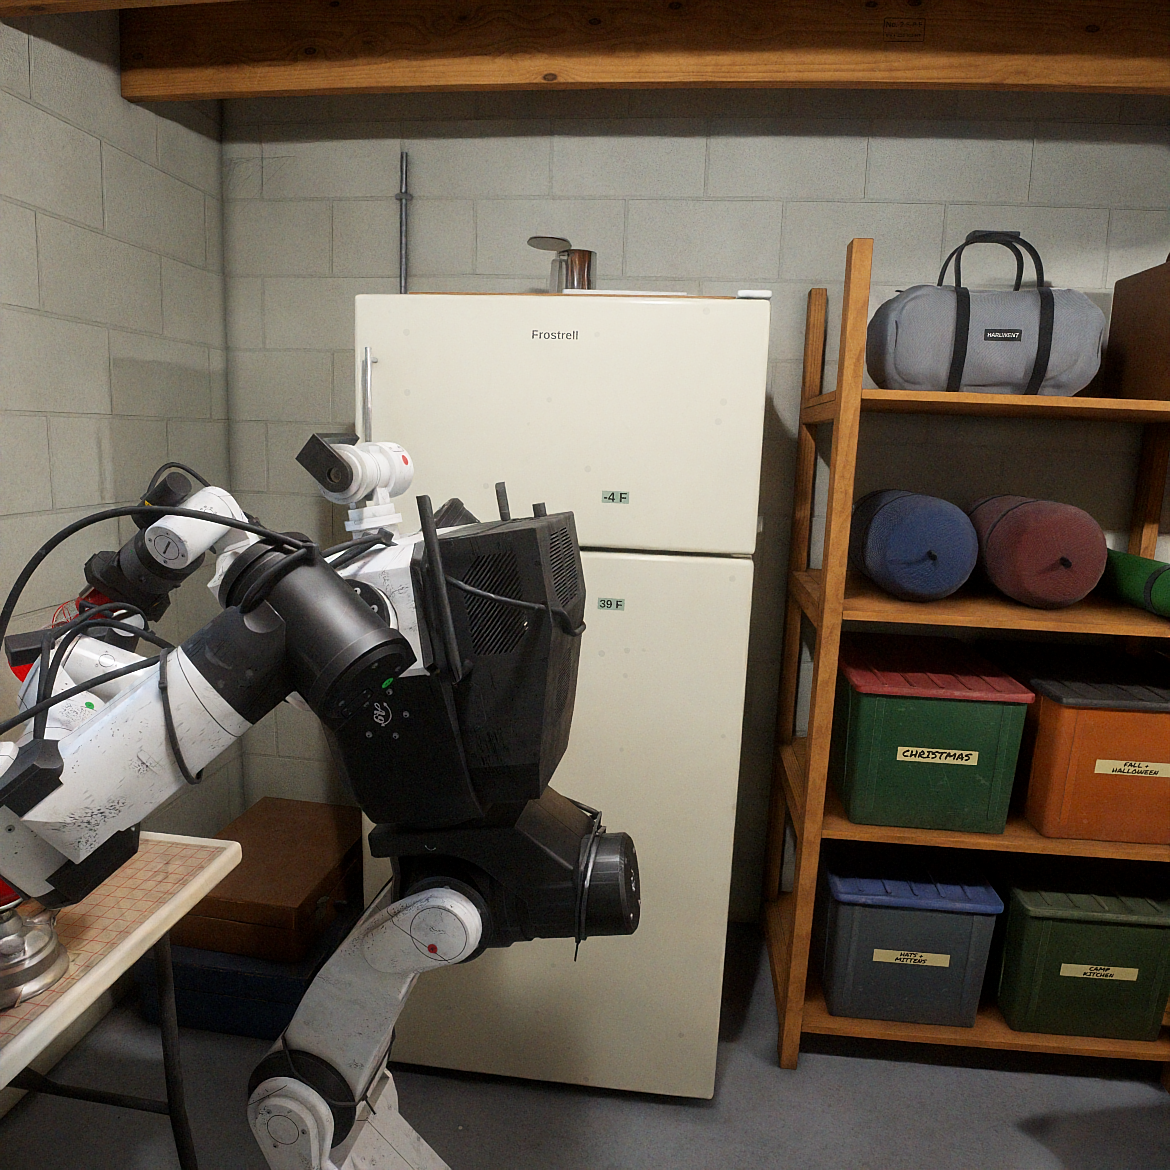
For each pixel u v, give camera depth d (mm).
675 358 1439
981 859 2025
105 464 1833
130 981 2002
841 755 1873
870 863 1918
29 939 938
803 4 1603
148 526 1068
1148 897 1780
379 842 909
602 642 1542
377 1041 971
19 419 1577
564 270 1880
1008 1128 1671
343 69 1727
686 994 1646
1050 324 1646
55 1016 905
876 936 1789
